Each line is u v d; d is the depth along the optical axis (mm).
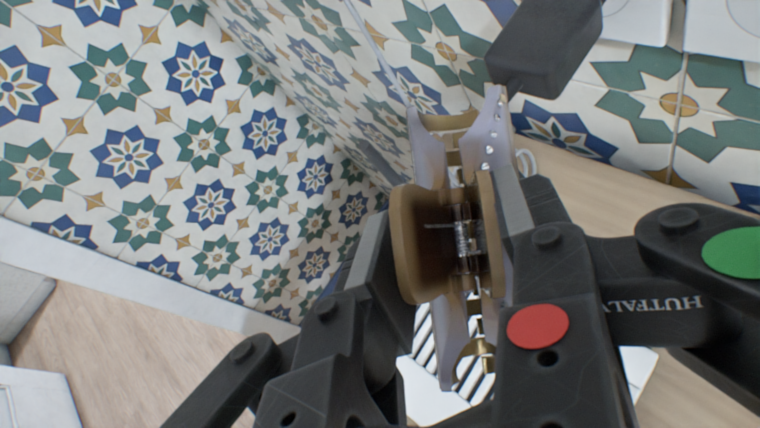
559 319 52
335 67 632
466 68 412
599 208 363
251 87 927
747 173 304
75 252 805
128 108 780
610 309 70
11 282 2087
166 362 1646
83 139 751
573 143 411
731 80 248
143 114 801
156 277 938
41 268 776
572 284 64
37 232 749
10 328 2172
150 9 743
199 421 76
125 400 1657
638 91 300
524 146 420
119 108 770
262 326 1223
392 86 563
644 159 364
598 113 348
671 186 346
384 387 91
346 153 1159
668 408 287
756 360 63
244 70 901
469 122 149
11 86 658
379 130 776
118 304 1933
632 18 241
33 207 739
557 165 396
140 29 745
